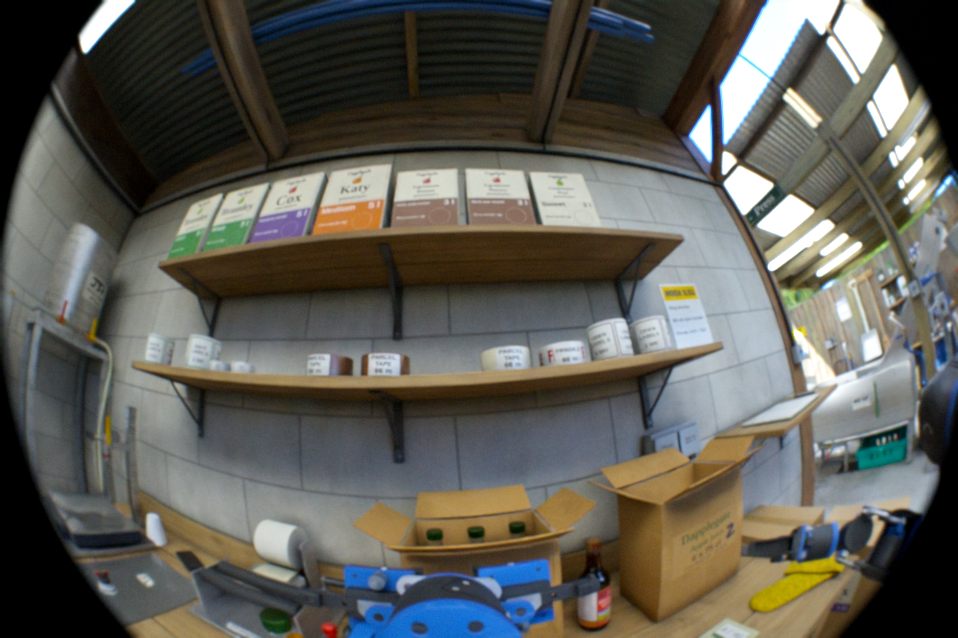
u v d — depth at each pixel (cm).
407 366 55.5
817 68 69.2
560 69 86.6
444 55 125.4
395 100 145.4
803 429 73.7
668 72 142.1
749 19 58.9
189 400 60.7
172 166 107.6
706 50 98.7
